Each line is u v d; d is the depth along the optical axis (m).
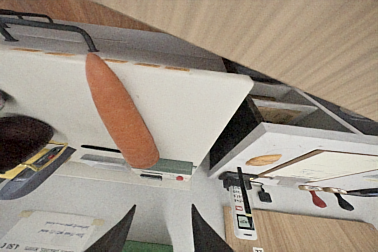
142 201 0.399
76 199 0.385
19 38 0.225
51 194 0.389
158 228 0.351
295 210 0.423
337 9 0.084
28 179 0.246
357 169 0.252
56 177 0.430
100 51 0.208
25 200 0.371
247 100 0.289
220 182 0.474
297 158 0.240
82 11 0.703
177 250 0.321
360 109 0.152
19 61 0.122
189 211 0.390
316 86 0.132
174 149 0.269
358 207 0.452
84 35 0.184
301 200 0.452
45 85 0.146
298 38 0.099
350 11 0.084
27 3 0.697
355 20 0.087
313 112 0.316
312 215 0.416
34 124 0.202
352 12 0.084
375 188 0.363
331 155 0.213
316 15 0.087
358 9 0.083
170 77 0.120
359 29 0.091
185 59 0.225
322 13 0.086
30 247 0.299
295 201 0.447
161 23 0.100
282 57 0.112
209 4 0.088
